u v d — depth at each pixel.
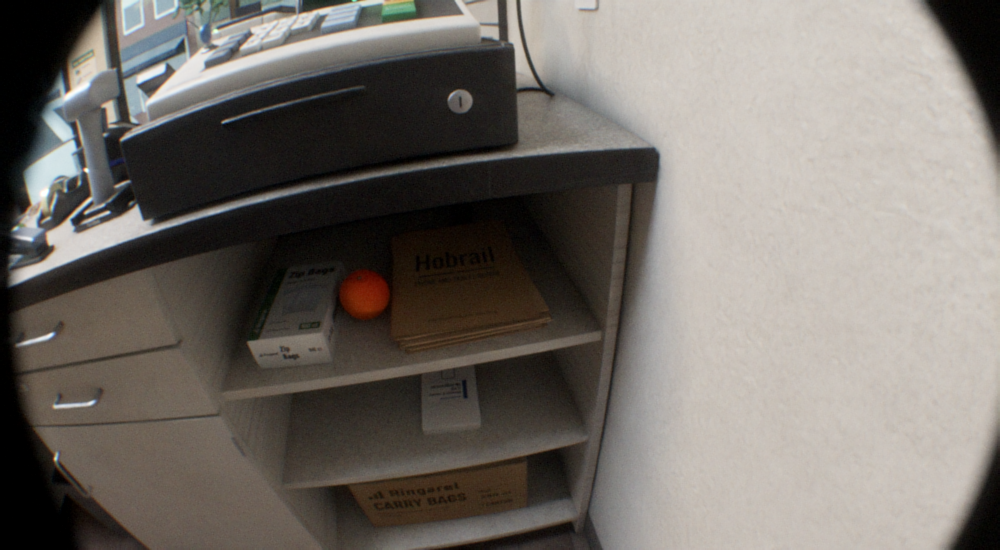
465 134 0.401
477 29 0.372
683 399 0.472
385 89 0.359
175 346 0.460
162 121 0.307
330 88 0.345
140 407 0.489
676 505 0.508
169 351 0.456
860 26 0.160
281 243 0.905
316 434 0.784
